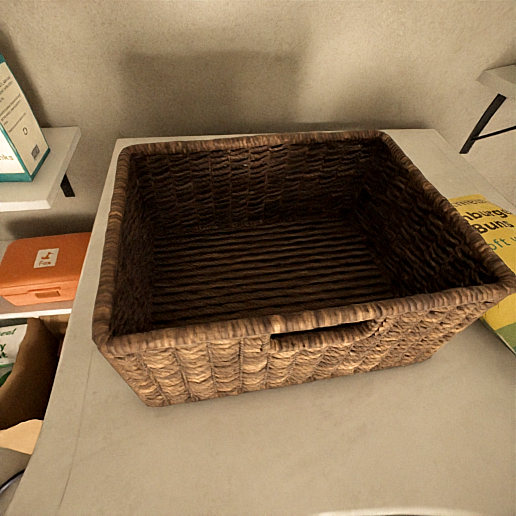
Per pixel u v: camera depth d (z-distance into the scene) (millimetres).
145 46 585
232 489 285
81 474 290
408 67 667
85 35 562
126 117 679
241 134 691
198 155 397
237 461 299
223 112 695
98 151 729
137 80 627
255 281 426
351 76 668
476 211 443
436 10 603
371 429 320
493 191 583
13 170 530
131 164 386
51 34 558
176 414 325
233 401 335
